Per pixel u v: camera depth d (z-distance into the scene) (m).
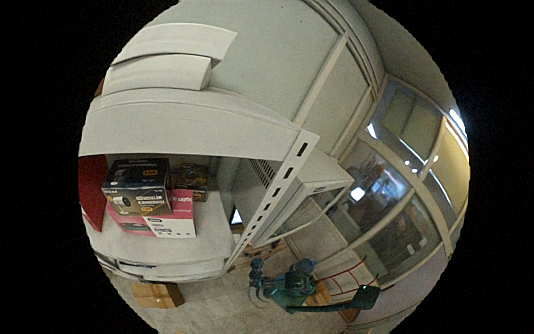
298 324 0.709
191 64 0.085
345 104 0.754
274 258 1.644
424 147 0.505
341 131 0.974
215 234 0.381
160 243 0.233
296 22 0.228
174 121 0.060
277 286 0.423
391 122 0.815
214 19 0.124
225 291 0.942
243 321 0.635
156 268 0.314
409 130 0.642
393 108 0.753
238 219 0.913
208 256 0.303
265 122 0.099
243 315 0.720
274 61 0.376
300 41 0.322
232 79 0.368
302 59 0.405
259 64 0.365
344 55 0.427
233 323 0.563
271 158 0.133
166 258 0.211
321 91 0.590
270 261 1.577
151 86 0.070
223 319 0.570
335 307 0.288
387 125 0.863
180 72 0.085
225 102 0.098
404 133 0.703
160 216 0.209
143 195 0.152
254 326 0.601
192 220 0.265
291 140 0.129
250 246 1.009
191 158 0.508
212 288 0.901
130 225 0.154
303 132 0.125
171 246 0.253
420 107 0.433
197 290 0.775
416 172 2.444
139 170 0.160
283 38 0.295
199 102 0.065
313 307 0.397
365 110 0.940
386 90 0.837
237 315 0.694
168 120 0.056
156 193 0.173
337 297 1.027
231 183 0.763
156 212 0.196
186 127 0.068
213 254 0.317
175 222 0.240
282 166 0.148
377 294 0.176
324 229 1.465
